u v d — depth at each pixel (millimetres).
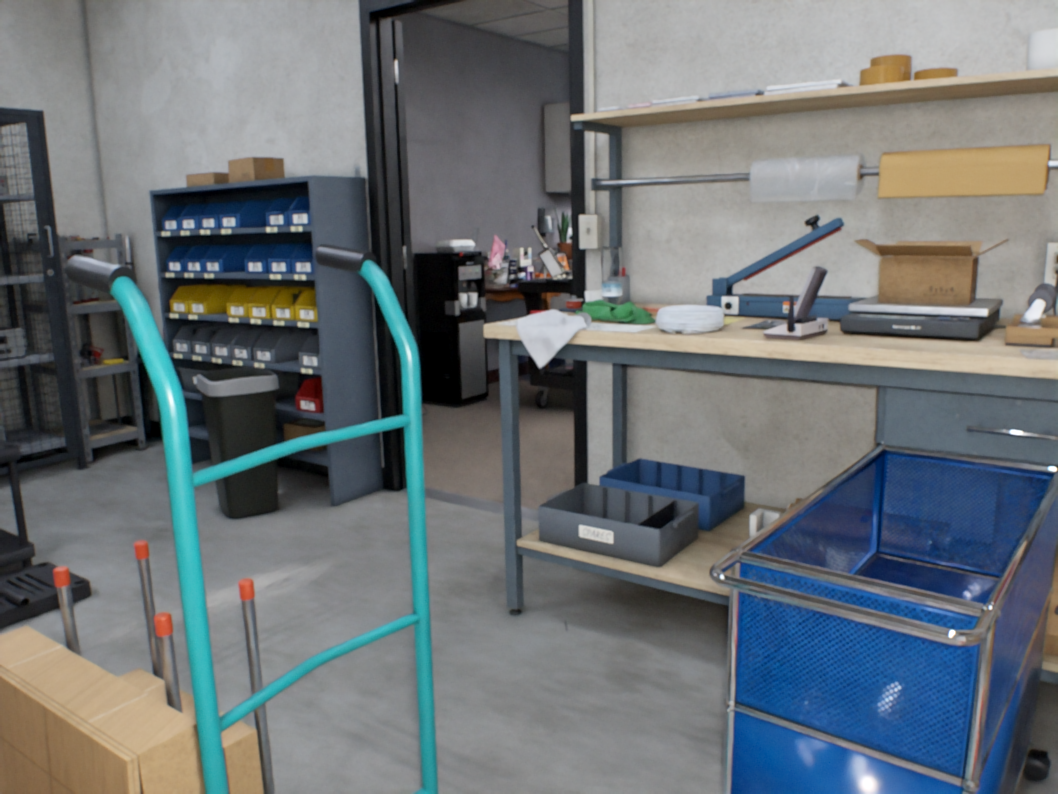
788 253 2357
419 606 1179
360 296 3654
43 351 4665
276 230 3552
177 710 1280
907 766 1145
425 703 1211
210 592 2790
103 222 4874
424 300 5596
